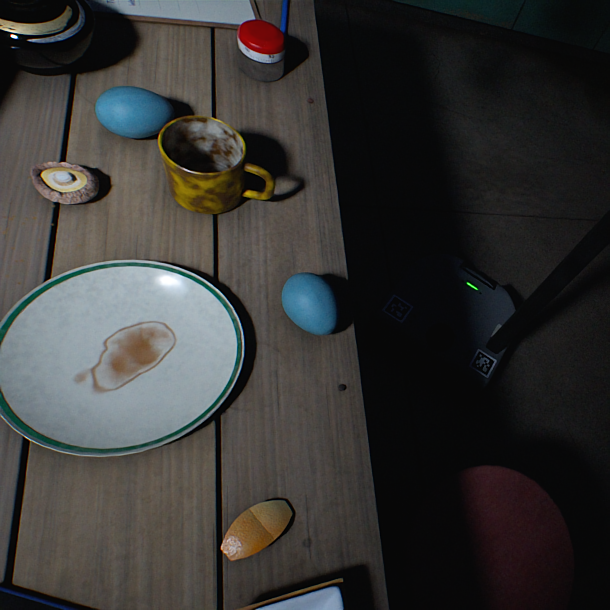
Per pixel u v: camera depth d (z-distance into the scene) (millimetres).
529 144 2093
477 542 868
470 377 1351
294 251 665
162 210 622
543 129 2172
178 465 513
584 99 2391
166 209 624
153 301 565
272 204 683
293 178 713
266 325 609
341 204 1613
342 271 680
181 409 525
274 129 737
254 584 494
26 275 534
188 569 480
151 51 715
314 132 763
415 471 1334
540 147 2112
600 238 967
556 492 1463
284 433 564
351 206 1621
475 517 885
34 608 422
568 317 1768
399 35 2076
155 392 529
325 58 1859
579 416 1607
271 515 511
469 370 1347
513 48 2348
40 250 550
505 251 1788
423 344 1333
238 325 579
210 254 621
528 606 854
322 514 544
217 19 779
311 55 829
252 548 491
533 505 935
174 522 492
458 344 1366
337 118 1756
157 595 464
